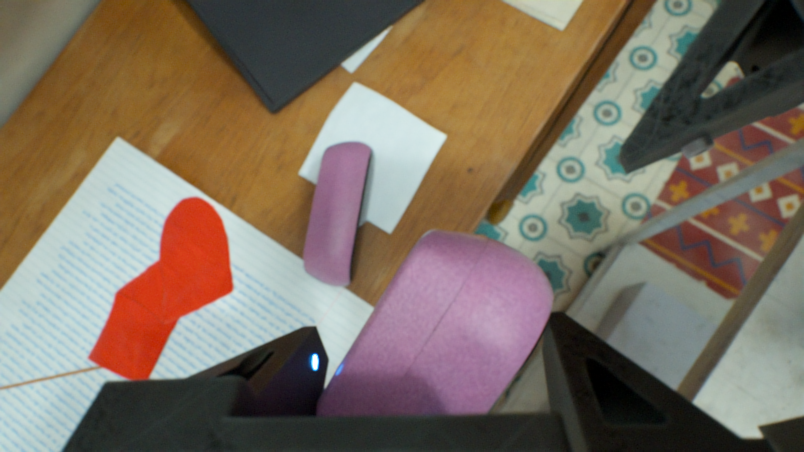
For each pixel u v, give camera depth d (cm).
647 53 128.2
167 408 8.2
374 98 40.0
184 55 42.5
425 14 41.0
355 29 39.9
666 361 91.1
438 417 7.1
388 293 11.4
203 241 39.0
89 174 41.3
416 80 40.1
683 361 90.8
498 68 39.6
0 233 41.3
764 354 44.0
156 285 38.0
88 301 39.4
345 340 36.9
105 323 38.7
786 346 43.9
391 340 11.2
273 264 38.4
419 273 11.1
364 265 37.8
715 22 8.7
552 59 39.3
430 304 10.7
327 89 40.7
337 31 39.9
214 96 41.6
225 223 39.4
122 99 42.4
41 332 39.3
